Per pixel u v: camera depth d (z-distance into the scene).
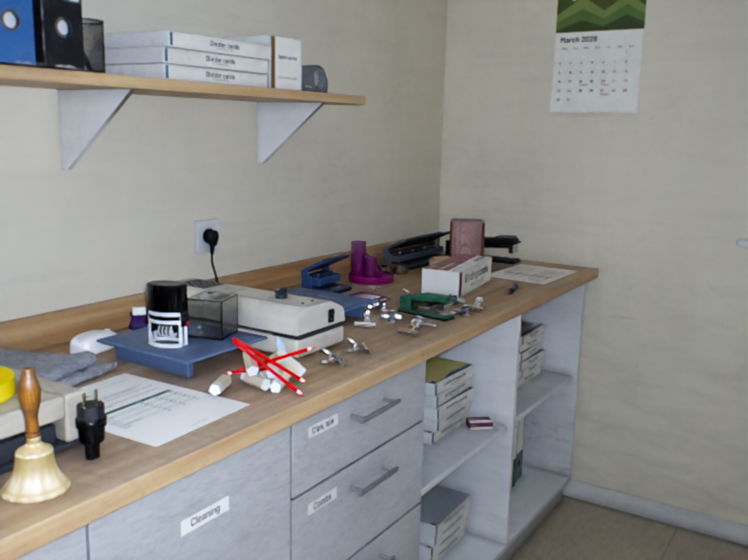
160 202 1.852
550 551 2.541
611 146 2.665
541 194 2.823
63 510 0.937
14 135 1.521
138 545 1.069
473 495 2.401
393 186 2.741
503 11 2.800
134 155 1.771
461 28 2.895
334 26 2.343
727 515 2.639
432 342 1.715
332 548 1.492
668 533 2.677
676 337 2.642
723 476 2.627
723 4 2.421
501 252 2.940
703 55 2.472
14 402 1.051
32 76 1.253
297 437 1.352
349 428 1.492
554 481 2.805
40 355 1.447
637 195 2.643
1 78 1.211
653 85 2.565
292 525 1.372
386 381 1.591
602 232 2.724
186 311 1.480
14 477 0.965
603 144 2.679
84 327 1.677
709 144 2.500
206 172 1.967
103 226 1.723
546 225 2.830
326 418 1.421
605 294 2.751
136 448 1.120
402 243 2.580
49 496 0.962
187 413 1.257
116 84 1.390
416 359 1.647
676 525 2.724
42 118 1.567
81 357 1.423
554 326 2.797
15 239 1.549
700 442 2.651
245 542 1.266
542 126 2.784
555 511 2.810
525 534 2.599
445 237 3.057
